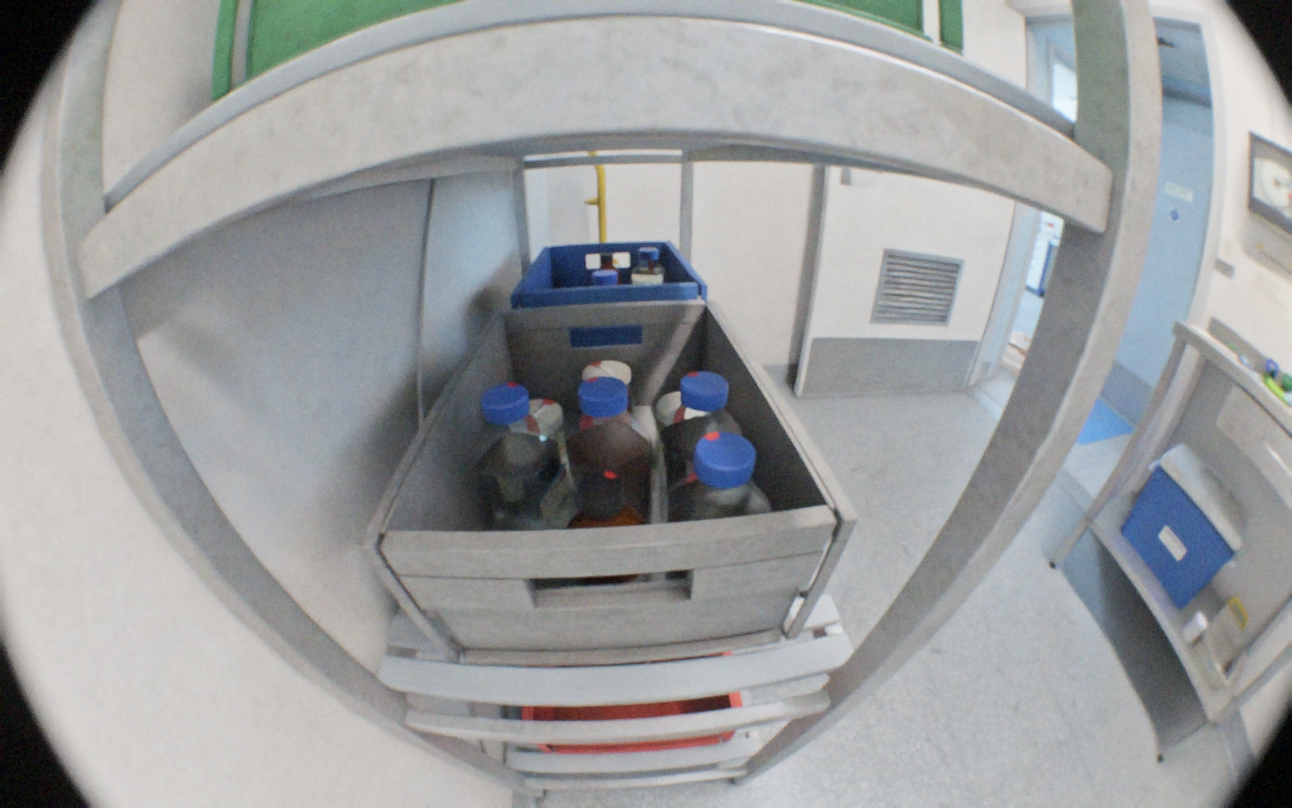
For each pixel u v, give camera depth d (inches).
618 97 2.43
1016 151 2.66
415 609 9.43
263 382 8.11
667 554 8.74
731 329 18.48
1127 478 36.22
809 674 11.61
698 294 25.26
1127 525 27.80
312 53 2.31
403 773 10.24
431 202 17.90
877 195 53.66
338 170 2.36
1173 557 19.92
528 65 2.22
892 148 2.72
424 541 8.22
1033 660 27.80
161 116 2.73
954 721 25.13
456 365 23.36
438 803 11.50
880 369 71.07
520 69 2.22
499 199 31.56
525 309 20.92
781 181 57.11
